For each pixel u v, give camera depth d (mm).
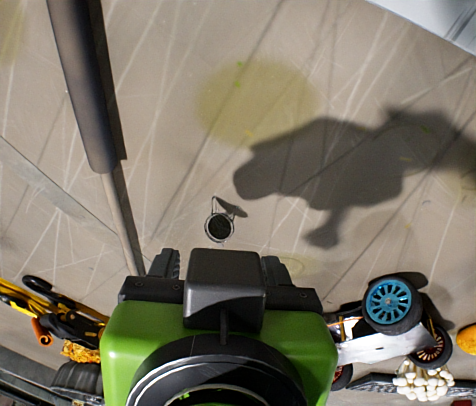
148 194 350
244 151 292
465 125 242
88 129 260
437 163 273
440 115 239
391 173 289
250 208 347
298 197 326
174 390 124
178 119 274
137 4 207
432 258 375
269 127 269
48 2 187
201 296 140
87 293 574
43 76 255
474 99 224
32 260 508
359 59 218
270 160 296
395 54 211
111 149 287
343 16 198
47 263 508
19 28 224
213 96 254
